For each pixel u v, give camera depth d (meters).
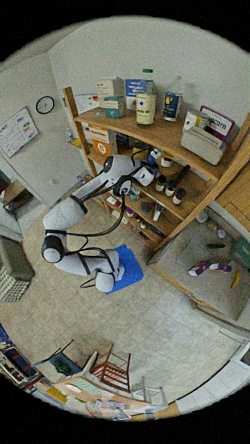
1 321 0.958
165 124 0.447
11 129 0.688
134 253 1.711
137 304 1.419
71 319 1.294
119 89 0.438
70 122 1.247
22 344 0.838
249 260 0.657
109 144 0.685
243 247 0.705
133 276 0.932
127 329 1.260
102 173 0.530
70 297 1.443
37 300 1.367
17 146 0.907
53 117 1.044
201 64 0.162
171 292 1.468
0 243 1.169
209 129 0.378
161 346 1.105
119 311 1.380
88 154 0.847
